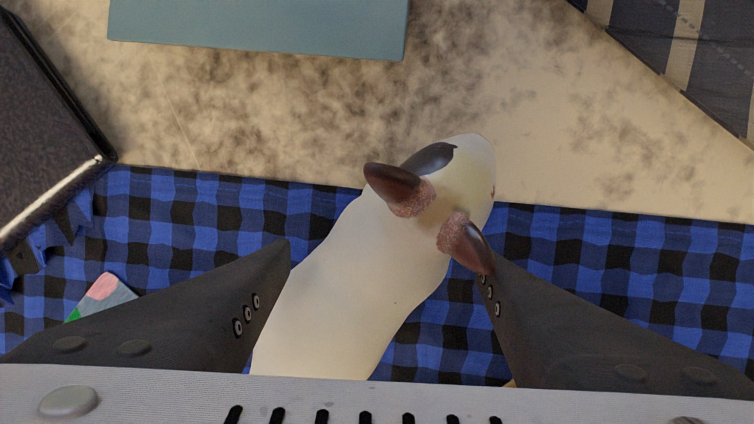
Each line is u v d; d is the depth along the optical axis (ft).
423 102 0.640
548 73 0.621
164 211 0.688
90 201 0.689
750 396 0.248
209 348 0.288
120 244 0.699
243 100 0.663
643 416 0.198
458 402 0.204
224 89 0.664
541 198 0.640
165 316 0.310
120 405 0.194
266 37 0.585
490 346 0.666
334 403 0.200
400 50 0.571
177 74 0.668
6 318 0.732
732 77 0.576
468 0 0.620
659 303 0.637
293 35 0.582
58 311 0.722
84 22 0.672
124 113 0.682
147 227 0.693
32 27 0.681
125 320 0.302
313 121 0.657
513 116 0.631
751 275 0.622
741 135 0.588
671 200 0.624
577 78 0.618
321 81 0.650
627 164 0.624
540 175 0.637
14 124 0.644
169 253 0.694
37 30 0.680
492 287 0.426
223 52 0.658
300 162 0.666
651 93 0.612
